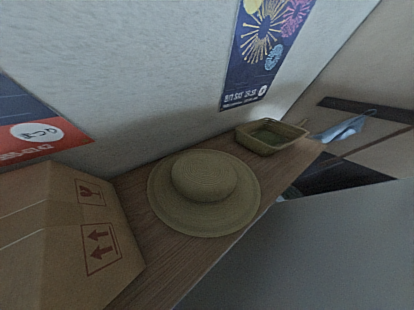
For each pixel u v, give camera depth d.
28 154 0.193
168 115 0.302
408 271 0.156
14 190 0.151
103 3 0.132
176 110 0.305
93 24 0.138
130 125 0.263
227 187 0.242
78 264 0.121
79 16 0.129
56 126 0.186
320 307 0.182
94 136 0.237
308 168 1.104
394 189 0.278
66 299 0.096
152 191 0.315
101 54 0.159
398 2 0.444
